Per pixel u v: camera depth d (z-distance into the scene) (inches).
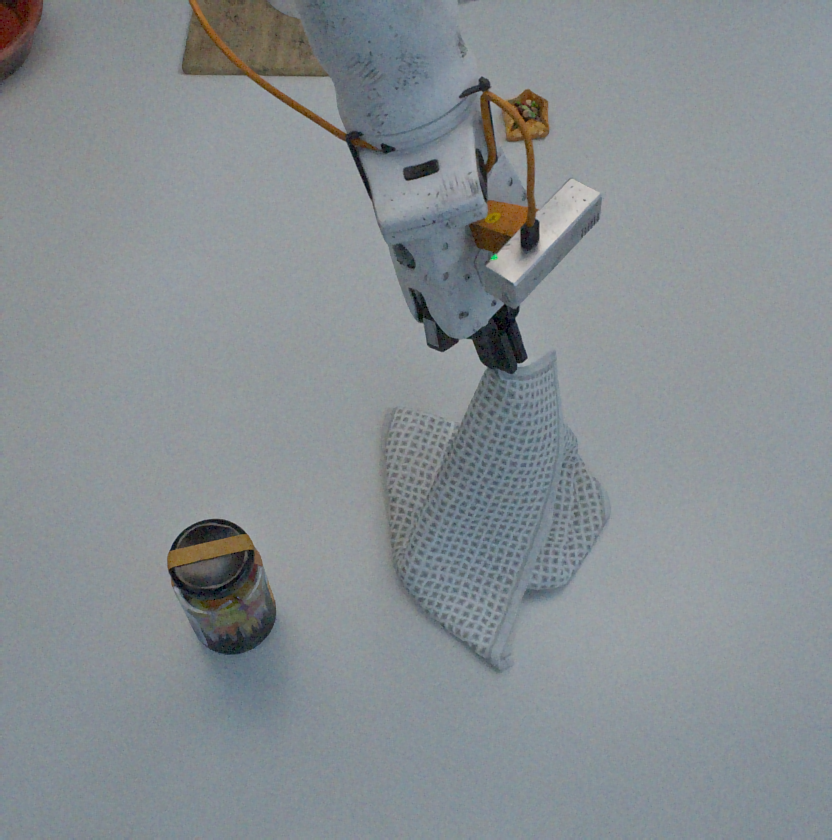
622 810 38.34
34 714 40.67
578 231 30.67
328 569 42.87
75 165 53.11
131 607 42.44
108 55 56.49
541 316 48.07
